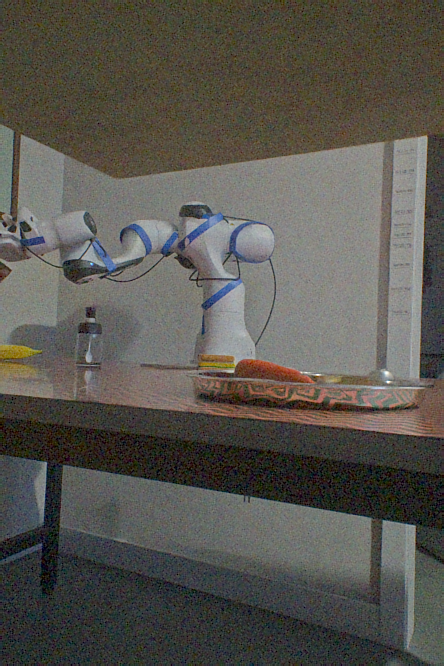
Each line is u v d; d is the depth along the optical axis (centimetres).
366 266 167.3
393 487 38.1
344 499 39.5
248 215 187.0
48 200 220.9
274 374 64.2
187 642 155.6
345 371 168.9
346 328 169.3
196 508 191.2
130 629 161.4
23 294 210.5
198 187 196.9
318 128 14.9
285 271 179.7
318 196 175.6
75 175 224.8
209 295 140.6
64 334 223.8
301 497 40.9
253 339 184.0
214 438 43.3
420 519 37.2
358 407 51.1
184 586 191.1
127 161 18.1
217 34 10.7
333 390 50.1
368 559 163.2
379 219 166.2
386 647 157.9
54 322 225.2
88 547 211.1
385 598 158.9
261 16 10.0
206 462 44.6
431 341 412.6
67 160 227.2
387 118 14.1
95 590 185.6
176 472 45.8
